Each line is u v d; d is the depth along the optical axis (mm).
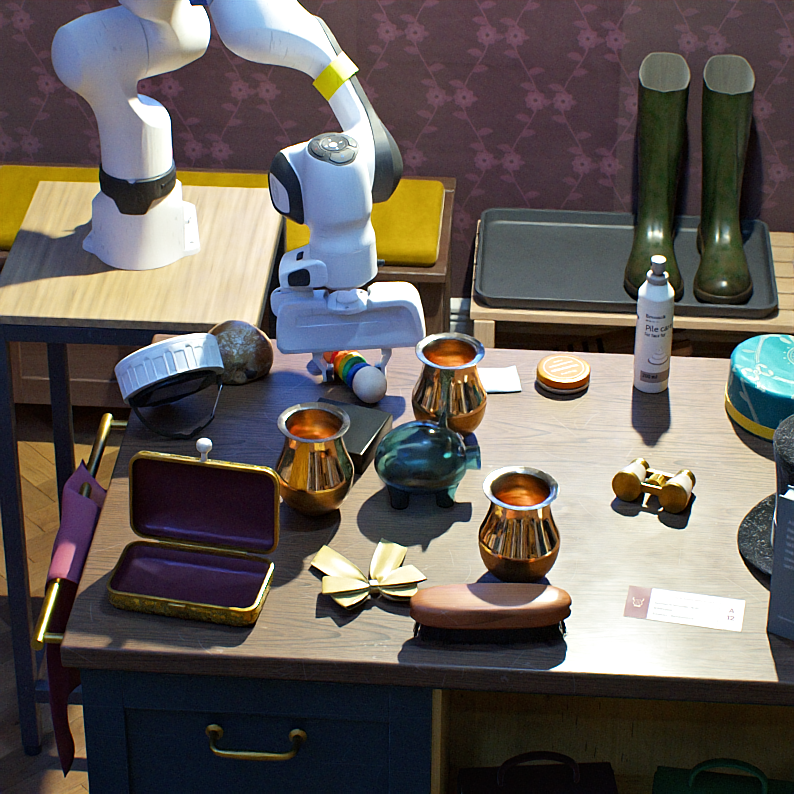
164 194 3685
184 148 4885
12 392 3687
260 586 2850
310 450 2915
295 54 3210
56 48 3536
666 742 3182
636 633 2779
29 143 4907
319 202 3086
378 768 2836
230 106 4832
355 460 3050
